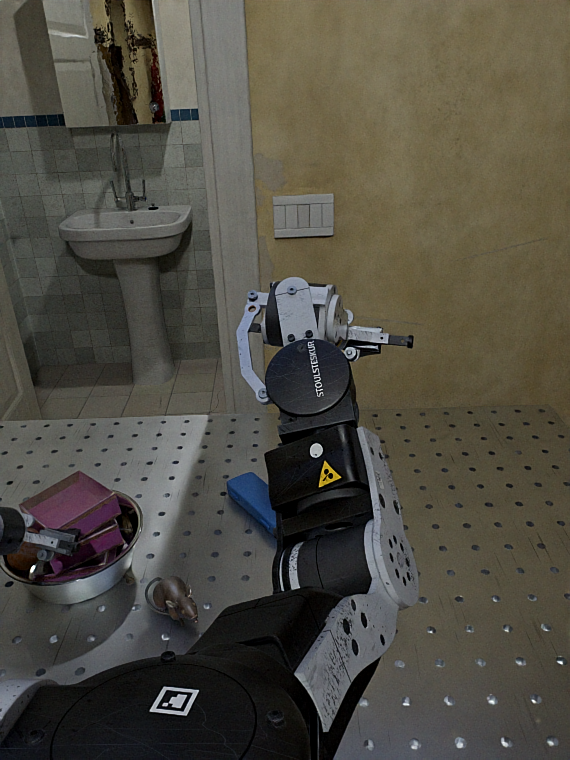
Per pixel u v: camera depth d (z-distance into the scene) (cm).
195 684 22.8
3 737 20.5
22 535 71.3
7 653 79.9
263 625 28.4
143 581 91.1
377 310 127.6
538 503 102.5
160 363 303.9
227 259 120.1
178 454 119.5
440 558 92.1
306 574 39.8
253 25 103.0
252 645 28.3
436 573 89.4
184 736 20.1
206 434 126.7
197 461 117.1
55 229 296.4
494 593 85.7
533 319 129.4
